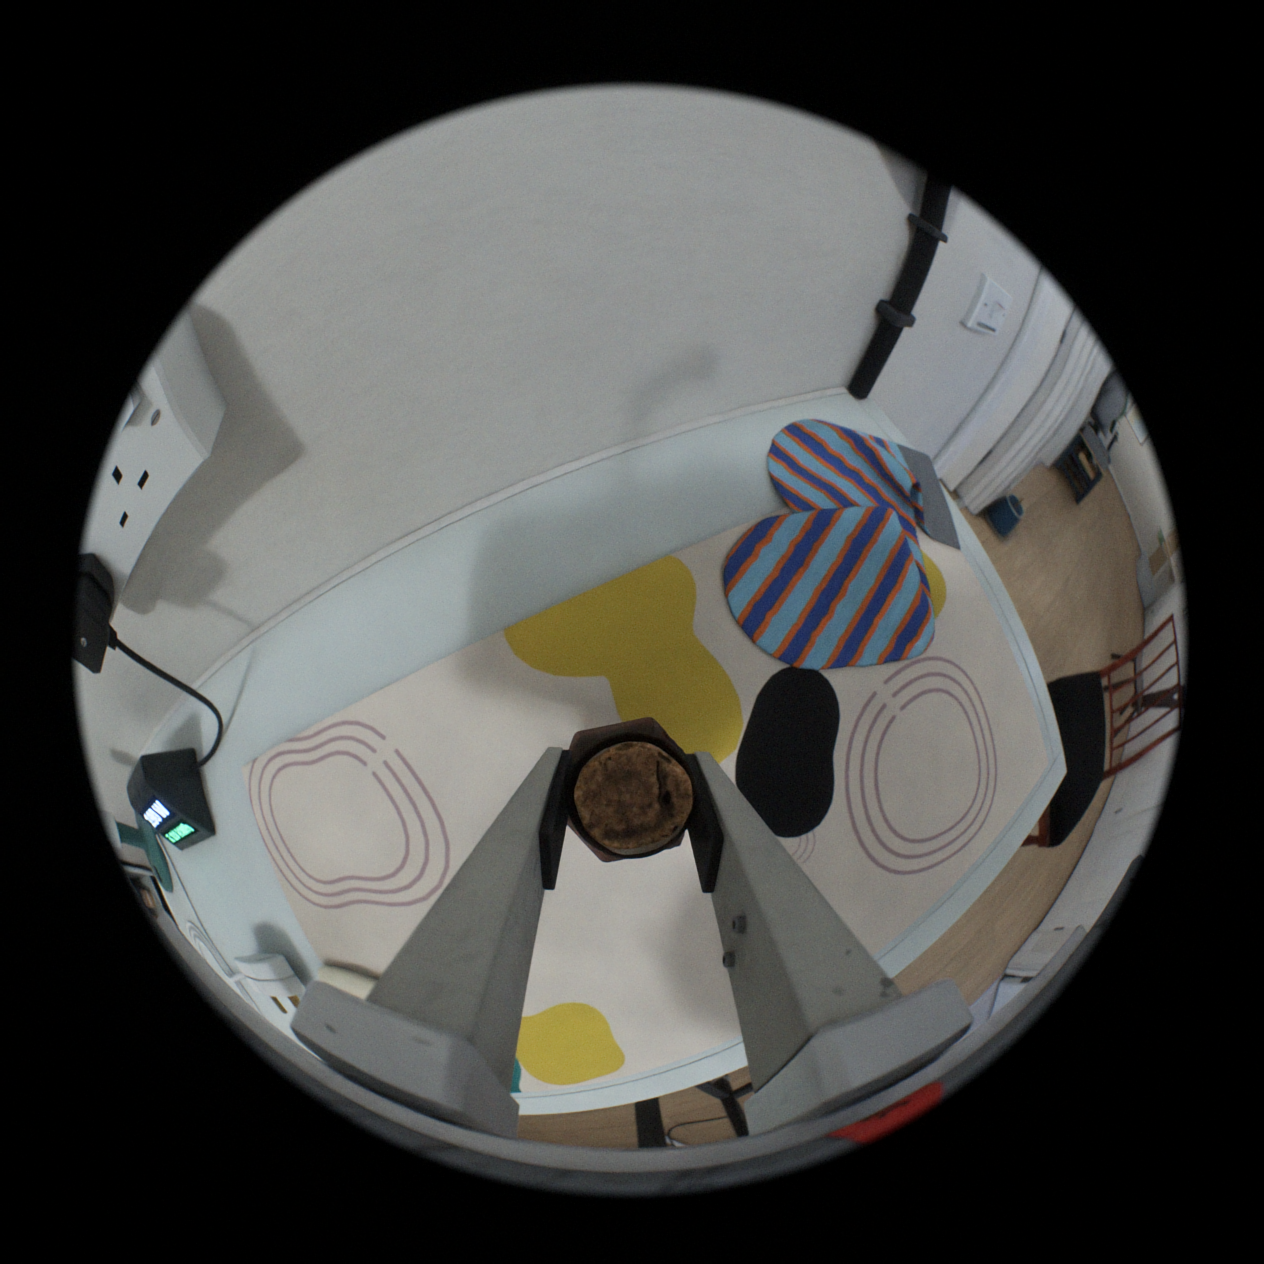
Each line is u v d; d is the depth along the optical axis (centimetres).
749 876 5.0
